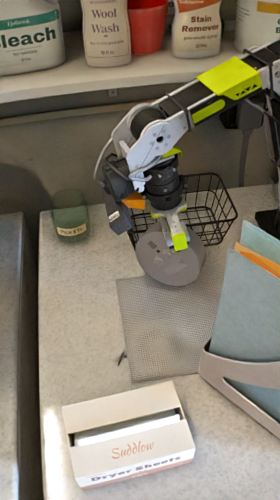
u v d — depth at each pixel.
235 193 1.093
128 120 0.658
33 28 0.715
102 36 0.727
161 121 0.616
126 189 0.676
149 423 0.606
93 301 0.870
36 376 0.933
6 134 1.103
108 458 0.583
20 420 0.725
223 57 0.797
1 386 0.740
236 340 0.612
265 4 0.715
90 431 0.631
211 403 0.709
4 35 0.713
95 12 0.698
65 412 0.635
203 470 0.630
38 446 0.822
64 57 0.792
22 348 0.844
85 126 1.126
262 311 0.533
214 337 0.653
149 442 0.599
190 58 0.790
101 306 0.861
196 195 1.036
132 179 0.653
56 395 0.728
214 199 1.029
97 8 0.693
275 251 0.499
